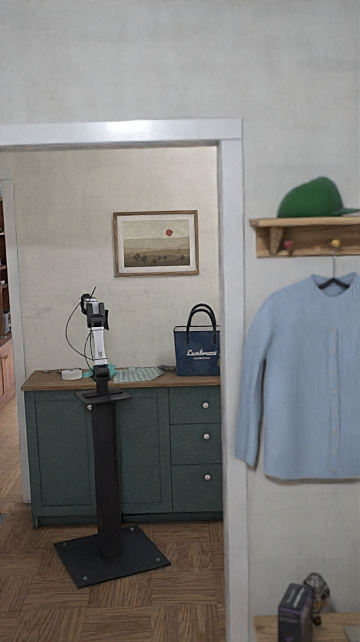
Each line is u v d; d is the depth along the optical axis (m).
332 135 2.092
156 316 4.147
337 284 2.099
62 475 3.892
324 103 2.077
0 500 4.367
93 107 2.071
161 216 4.044
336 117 2.084
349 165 2.107
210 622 3.010
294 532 2.297
